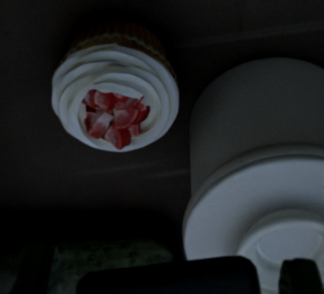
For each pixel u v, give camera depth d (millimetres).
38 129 530
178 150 541
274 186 433
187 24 485
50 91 513
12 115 523
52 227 580
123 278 114
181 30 488
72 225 579
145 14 481
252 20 484
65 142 536
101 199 565
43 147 539
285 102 465
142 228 565
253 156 430
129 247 549
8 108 520
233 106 476
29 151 541
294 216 428
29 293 264
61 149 540
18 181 556
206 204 440
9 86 510
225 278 114
